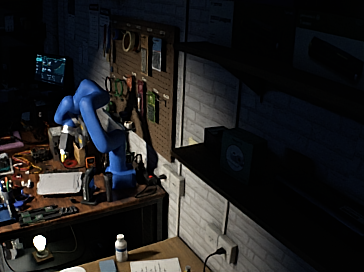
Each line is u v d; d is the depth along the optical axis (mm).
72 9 2799
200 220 1548
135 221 2274
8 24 3670
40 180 1717
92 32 2413
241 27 889
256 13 834
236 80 1183
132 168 1810
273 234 763
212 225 1445
